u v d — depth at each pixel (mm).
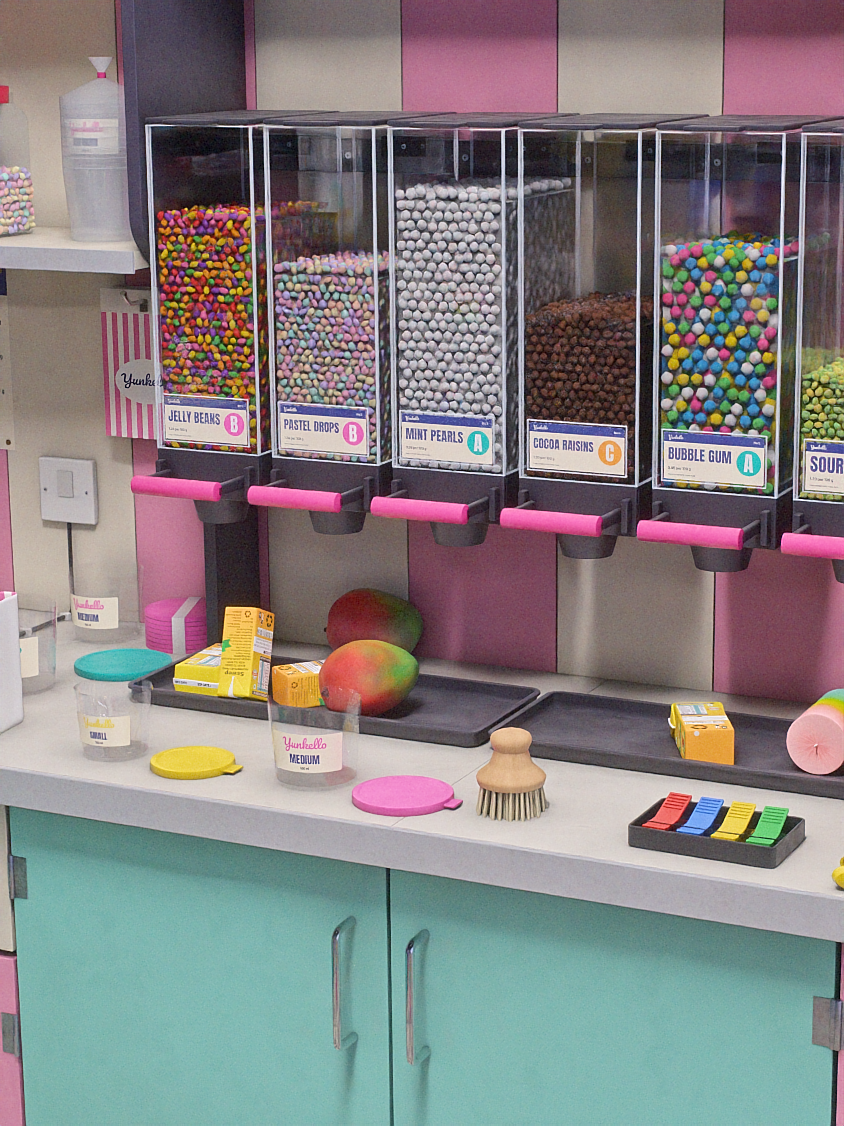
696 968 2275
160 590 3125
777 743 2594
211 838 2448
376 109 2841
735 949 2252
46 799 2533
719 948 2259
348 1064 2478
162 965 2559
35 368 3140
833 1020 2217
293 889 2463
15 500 3199
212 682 2770
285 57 2881
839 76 2587
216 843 2494
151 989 2573
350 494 2645
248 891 2489
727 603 2774
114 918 2575
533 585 2881
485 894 2361
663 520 2505
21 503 3196
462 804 2420
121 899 2565
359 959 2445
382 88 2832
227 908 2505
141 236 2741
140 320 3000
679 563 2790
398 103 2827
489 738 2637
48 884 2606
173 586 3115
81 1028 2628
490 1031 2392
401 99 2825
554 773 2514
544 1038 2366
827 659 2733
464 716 2706
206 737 2652
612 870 2249
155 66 2727
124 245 2824
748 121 2462
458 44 2777
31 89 3052
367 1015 2455
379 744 2620
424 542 2935
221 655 2734
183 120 2658
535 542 2868
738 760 2538
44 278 3104
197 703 2746
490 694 2774
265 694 2754
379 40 2821
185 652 2995
